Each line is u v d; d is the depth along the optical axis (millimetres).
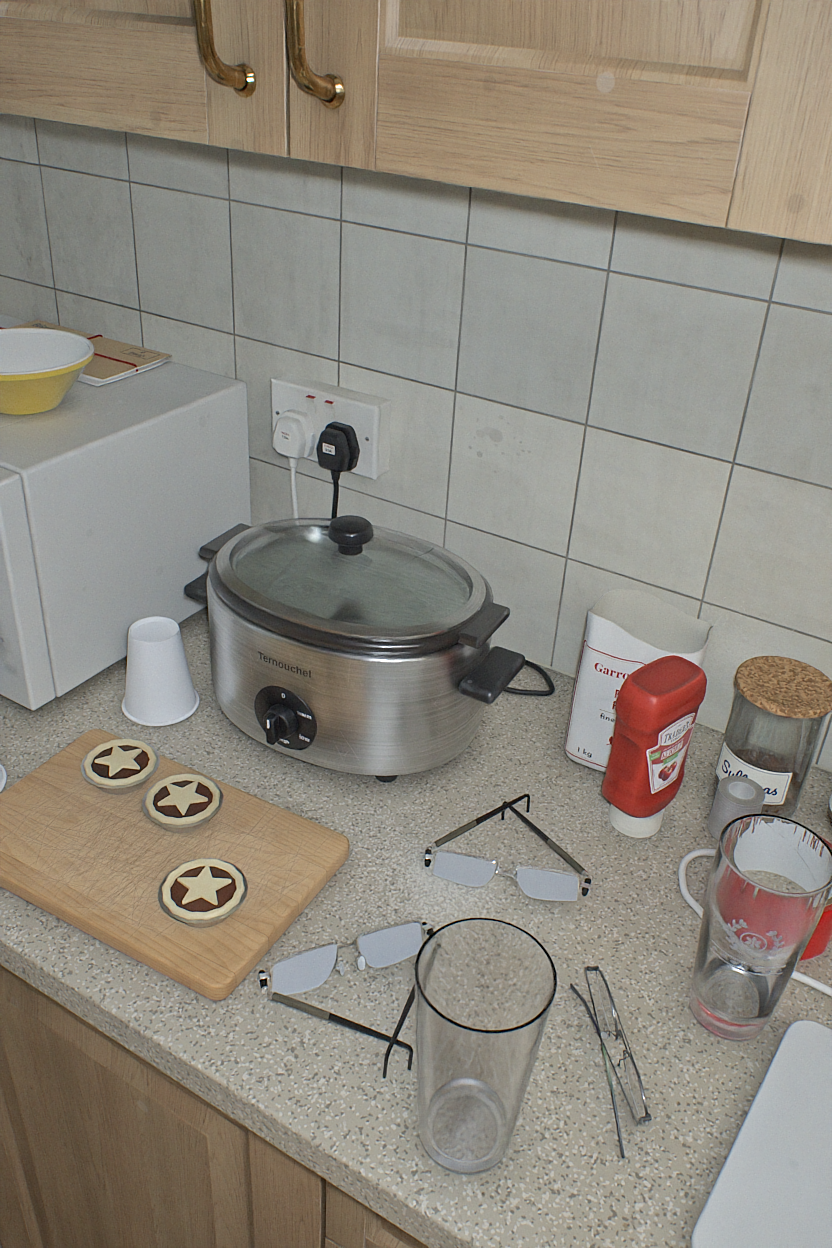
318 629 929
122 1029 778
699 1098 739
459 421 1120
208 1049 752
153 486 1093
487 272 1029
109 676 1133
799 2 524
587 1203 671
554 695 1148
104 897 844
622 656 964
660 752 905
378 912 870
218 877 843
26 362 1104
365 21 647
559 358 1028
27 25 788
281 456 1276
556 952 844
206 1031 764
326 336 1164
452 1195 671
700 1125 722
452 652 941
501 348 1056
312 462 1253
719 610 1053
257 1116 723
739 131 564
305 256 1133
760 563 1009
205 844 901
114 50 756
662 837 966
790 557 990
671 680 892
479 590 995
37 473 954
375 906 876
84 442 1002
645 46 577
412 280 1077
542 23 599
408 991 804
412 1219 672
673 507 1032
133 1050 783
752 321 916
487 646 996
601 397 1022
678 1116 727
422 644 924
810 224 565
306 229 1117
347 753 979
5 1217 1258
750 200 576
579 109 603
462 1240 650
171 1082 853
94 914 828
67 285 1344
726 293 918
